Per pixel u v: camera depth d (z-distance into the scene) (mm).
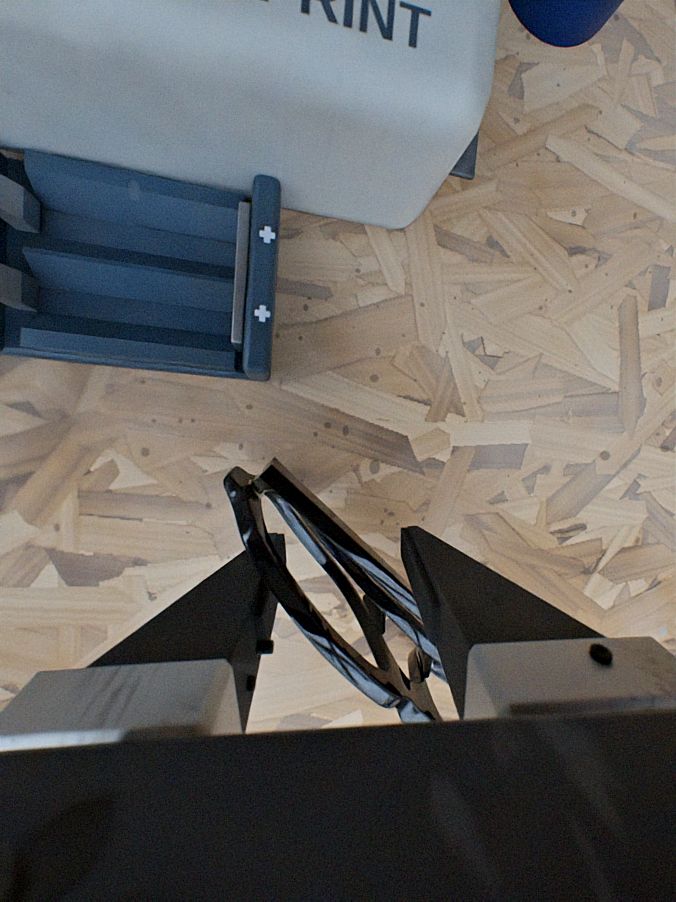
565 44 125
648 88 135
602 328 138
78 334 92
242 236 92
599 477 142
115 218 97
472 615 62
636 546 148
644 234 139
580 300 135
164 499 111
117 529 109
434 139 78
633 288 139
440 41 68
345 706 127
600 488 142
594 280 136
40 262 91
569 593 143
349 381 120
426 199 99
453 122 74
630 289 139
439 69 69
